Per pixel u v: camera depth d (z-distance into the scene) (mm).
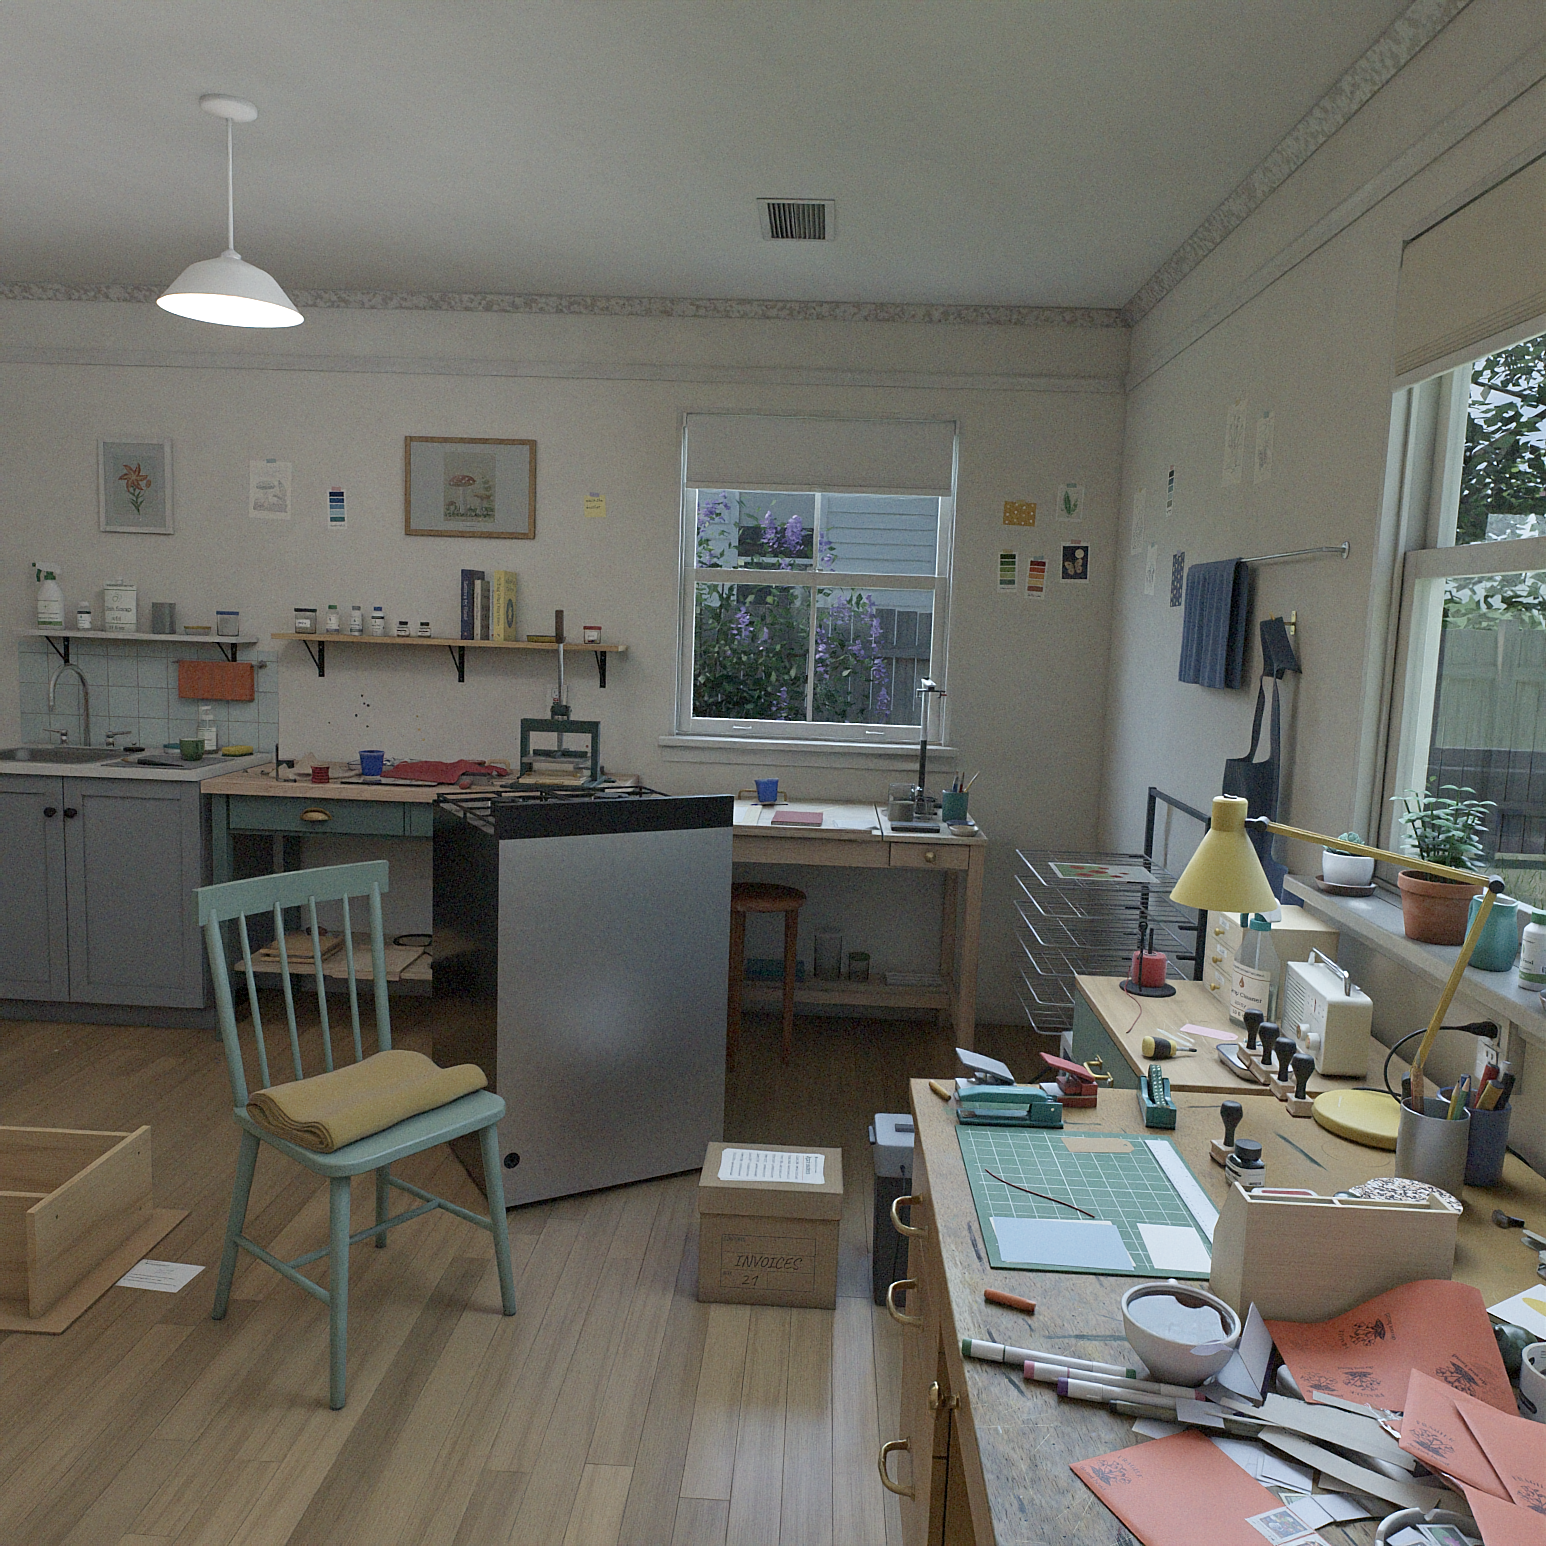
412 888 4544
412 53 2421
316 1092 2359
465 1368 2348
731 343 4267
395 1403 2238
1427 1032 1714
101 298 4334
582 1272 2704
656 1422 2211
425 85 2567
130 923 4051
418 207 3355
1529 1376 1094
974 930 3754
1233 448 3079
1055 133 2699
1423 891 1848
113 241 3780
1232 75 2389
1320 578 2504
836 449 4281
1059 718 4364
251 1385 2274
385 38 2361
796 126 2712
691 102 2605
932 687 4056
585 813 2916
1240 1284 1213
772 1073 3928
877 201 3176
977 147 2794
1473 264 1927
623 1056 3041
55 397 4396
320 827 3935
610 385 4302
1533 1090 1698
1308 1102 1588
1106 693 4346
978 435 4265
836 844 3751
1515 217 1812
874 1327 2533
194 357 4340
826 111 2626
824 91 2527
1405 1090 1710
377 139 2875
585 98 2604
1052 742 4374
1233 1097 1836
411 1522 1949
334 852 4542
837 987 4251
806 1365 2396
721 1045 3174
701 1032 3141
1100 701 4350
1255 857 1781
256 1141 2421
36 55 2490
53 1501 1966
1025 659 4345
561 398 4315
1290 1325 1193
